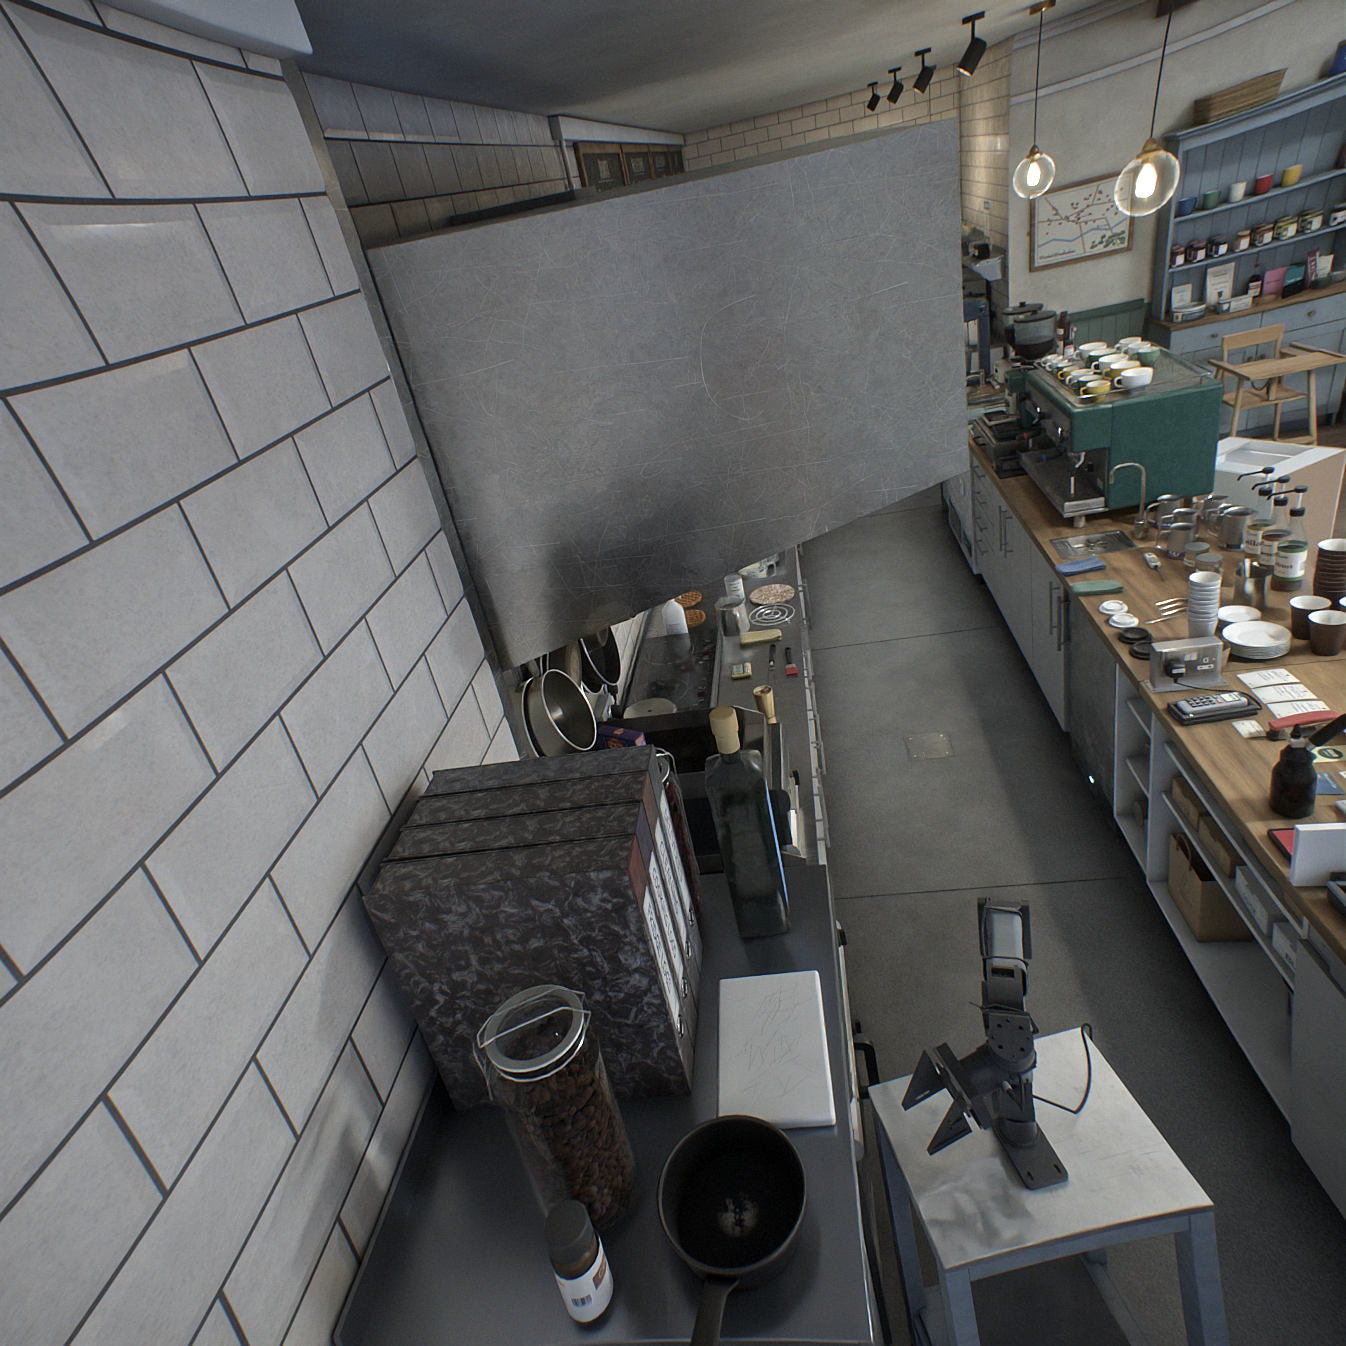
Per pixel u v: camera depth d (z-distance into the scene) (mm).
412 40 1518
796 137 8013
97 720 656
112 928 646
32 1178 595
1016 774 3943
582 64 2186
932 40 4359
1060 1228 1572
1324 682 2612
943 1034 2905
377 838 999
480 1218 936
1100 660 3303
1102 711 3365
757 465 1244
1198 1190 1598
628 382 1207
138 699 693
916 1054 2861
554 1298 860
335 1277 852
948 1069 1396
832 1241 852
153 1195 670
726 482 1259
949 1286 1569
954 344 1154
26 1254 593
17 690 601
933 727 4358
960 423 1198
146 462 734
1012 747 4112
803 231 1108
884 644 5152
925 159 1065
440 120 2237
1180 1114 2584
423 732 1135
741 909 1163
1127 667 2858
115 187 762
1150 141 3150
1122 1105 1725
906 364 1169
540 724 2002
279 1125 792
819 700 4761
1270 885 2300
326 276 1061
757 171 1083
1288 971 2307
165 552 739
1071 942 3125
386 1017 971
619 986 938
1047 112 6282
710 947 1186
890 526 6669
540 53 1894
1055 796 3776
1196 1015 2823
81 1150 619
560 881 878
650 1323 827
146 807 685
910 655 4990
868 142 1062
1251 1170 2460
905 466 1229
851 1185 891
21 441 633
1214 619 2810
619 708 2919
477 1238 920
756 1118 918
